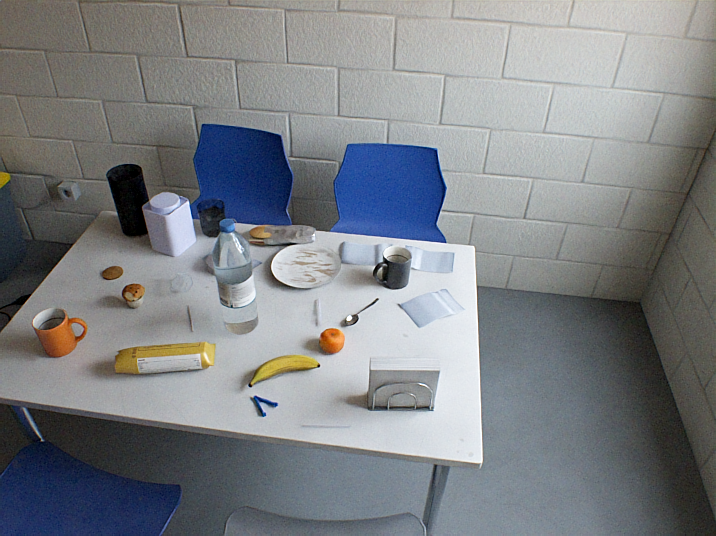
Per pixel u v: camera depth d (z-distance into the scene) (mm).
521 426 2104
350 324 1466
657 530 1798
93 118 2409
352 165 2124
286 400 1280
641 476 1949
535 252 2545
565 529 1800
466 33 1997
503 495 1890
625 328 2513
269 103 2264
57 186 2666
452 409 1271
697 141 2123
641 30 1908
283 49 2119
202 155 2254
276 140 2141
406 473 1947
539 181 2322
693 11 1848
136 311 1487
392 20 2002
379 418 1248
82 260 1645
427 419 1249
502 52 2021
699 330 2068
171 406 1258
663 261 2433
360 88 2176
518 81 2081
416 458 1185
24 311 1476
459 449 1192
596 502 1873
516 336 2462
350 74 2147
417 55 2068
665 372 2305
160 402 1266
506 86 2096
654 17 1876
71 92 2343
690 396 2081
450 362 1378
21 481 1382
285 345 1408
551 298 2657
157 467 1939
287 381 1322
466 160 2308
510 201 2399
